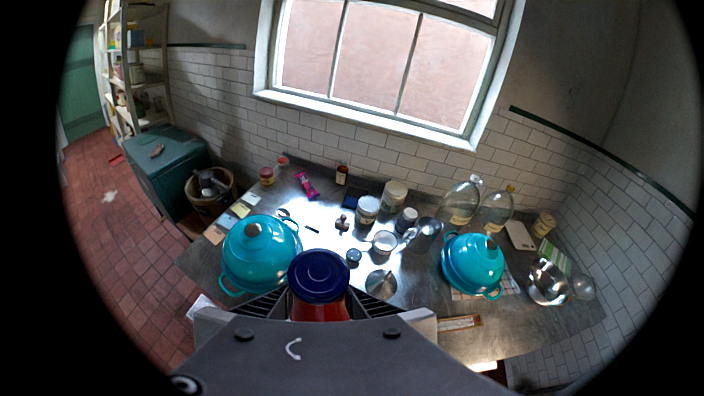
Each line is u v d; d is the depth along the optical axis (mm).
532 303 382
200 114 946
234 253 312
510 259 592
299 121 839
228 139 978
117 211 572
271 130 885
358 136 820
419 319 57
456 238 588
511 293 436
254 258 323
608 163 546
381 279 439
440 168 824
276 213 612
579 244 574
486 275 414
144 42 652
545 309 344
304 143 882
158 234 733
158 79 864
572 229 663
